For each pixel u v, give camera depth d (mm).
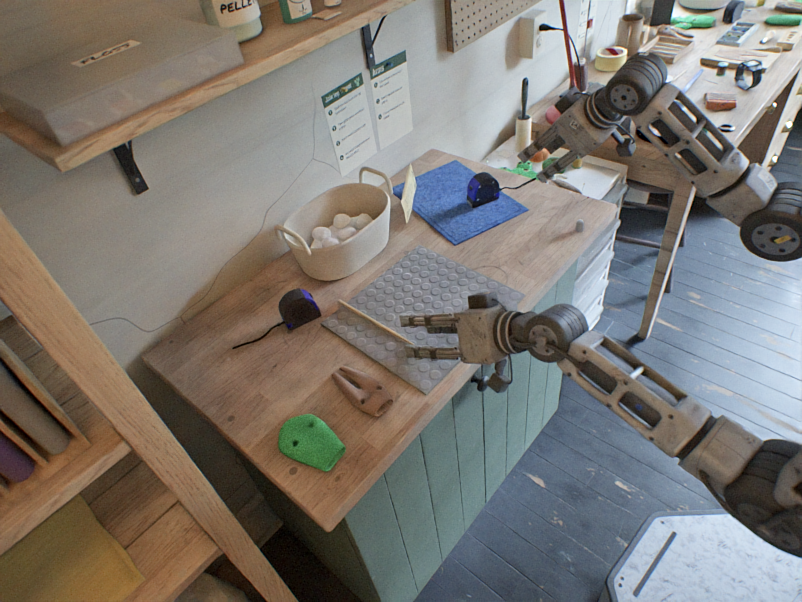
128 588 813
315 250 1052
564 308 748
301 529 1380
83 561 851
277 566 1559
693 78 1768
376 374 936
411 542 1194
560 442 1729
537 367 1390
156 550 853
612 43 2136
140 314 1032
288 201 1198
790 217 780
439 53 1385
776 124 2152
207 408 928
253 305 1104
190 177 999
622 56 1878
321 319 1050
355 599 1471
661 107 798
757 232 824
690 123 815
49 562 857
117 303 988
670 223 1632
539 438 1747
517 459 1597
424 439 1028
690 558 1206
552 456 1698
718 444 616
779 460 582
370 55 1204
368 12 880
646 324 1935
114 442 632
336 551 1191
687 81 1782
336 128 1220
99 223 907
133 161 879
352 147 1281
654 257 2286
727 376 1829
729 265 2199
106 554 855
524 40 1623
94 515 905
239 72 752
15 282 475
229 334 1052
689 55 1920
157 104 701
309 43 819
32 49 748
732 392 1783
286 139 1128
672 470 1620
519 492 1628
